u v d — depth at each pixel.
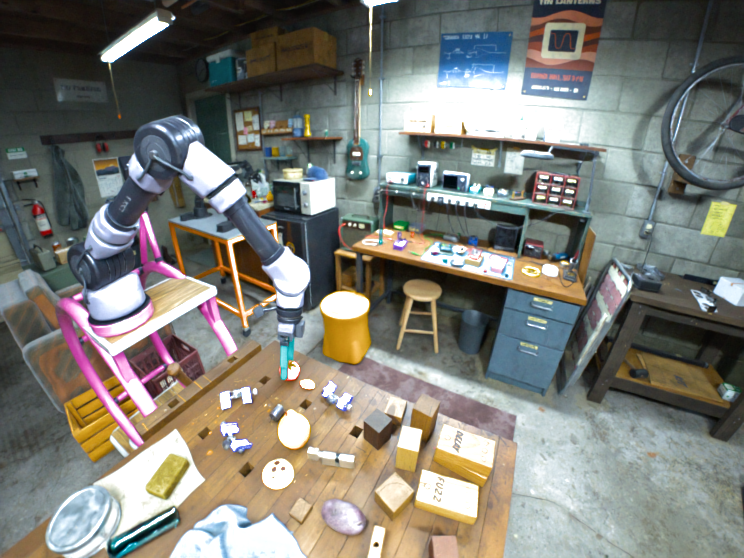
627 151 1.510
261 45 2.178
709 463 1.201
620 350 1.473
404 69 2.011
